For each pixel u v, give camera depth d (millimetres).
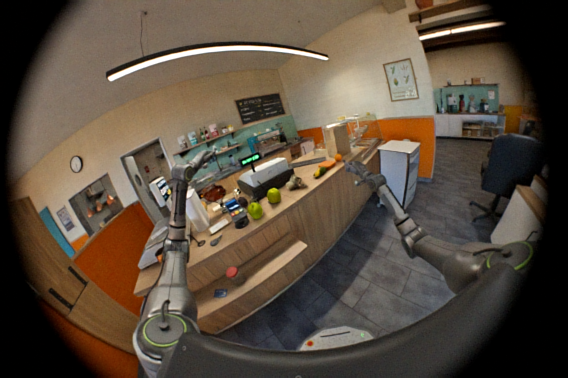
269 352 55
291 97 3361
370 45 1331
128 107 1524
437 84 2145
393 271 793
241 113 2870
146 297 142
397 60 1153
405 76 1198
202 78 2264
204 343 58
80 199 1184
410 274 673
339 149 1309
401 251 914
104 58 477
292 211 889
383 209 1535
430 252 198
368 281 836
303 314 773
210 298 515
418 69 988
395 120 1674
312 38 1904
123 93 1223
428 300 397
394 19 787
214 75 2388
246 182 1116
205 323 589
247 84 2843
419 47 793
